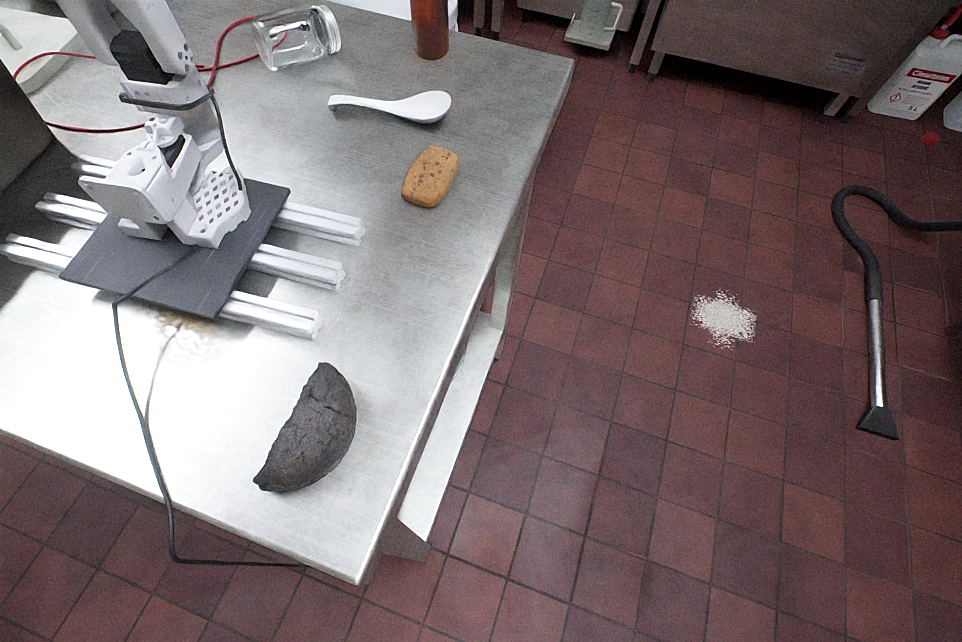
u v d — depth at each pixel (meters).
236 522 0.348
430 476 1.020
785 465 1.262
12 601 1.088
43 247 0.431
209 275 0.414
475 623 1.085
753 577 1.139
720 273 1.541
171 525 0.347
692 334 1.437
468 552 1.152
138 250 0.424
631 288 1.508
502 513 1.194
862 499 1.226
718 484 1.236
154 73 0.366
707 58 1.786
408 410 0.389
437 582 1.122
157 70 0.364
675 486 1.232
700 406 1.333
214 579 1.116
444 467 1.029
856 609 1.112
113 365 0.402
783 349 1.419
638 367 1.384
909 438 1.302
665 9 1.699
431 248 0.464
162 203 0.379
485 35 2.100
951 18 1.633
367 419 0.385
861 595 1.126
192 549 1.144
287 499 0.356
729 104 1.920
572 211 1.648
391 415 0.386
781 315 1.473
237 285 0.440
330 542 0.343
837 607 1.113
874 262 1.529
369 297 0.437
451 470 1.027
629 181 1.717
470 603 1.103
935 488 1.242
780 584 1.133
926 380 1.382
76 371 0.399
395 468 0.367
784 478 1.247
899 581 1.141
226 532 1.162
